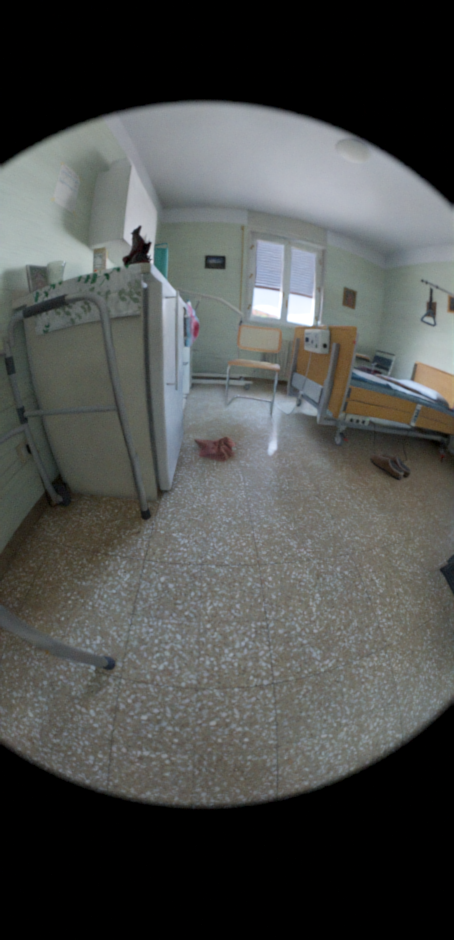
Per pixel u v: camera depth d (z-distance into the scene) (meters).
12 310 0.456
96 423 0.712
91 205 0.555
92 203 0.548
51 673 0.266
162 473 0.858
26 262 0.410
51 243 0.478
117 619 0.464
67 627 0.405
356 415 1.233
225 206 1.623
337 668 0.310
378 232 1.153
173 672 0.351
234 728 0.212
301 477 1.082
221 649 0.413
